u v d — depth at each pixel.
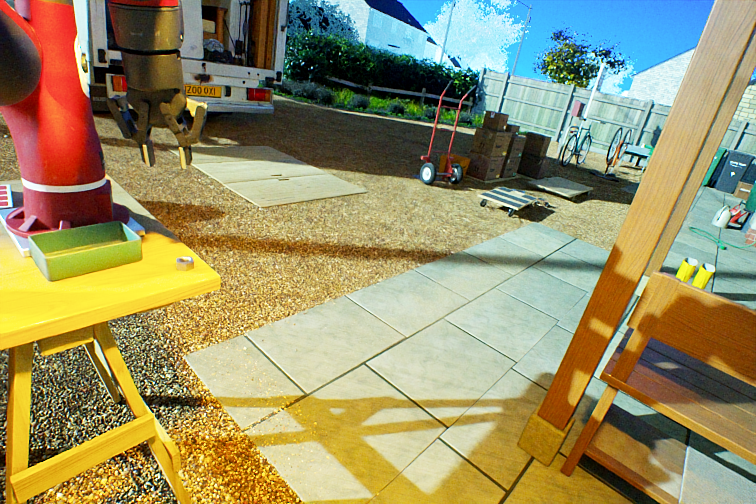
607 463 1.273
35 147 0.668
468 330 2.109
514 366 1.898
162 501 1.055
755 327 0.937
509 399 1.682
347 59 12.779
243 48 5.037
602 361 2.059
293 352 1.708
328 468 1.245
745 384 1.271
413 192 4.345
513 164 5.971
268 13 4.997
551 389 1.341
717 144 2.452
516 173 6.475
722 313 0.978
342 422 1.422
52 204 0.705
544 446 1.381
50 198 0.701
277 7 4.973
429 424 1.485
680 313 1.040
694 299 1.013
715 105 0.917
